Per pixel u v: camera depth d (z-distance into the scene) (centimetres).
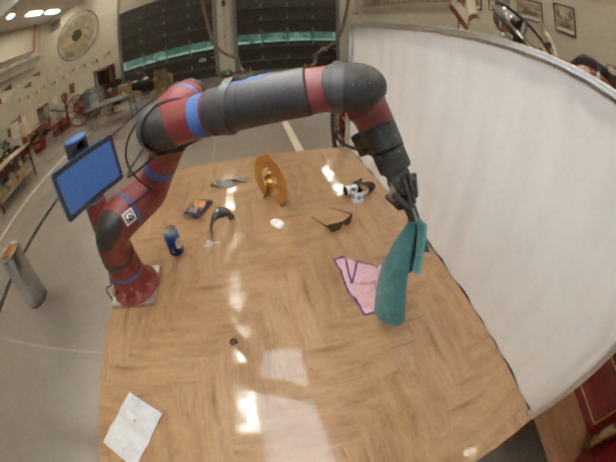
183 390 67.2
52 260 212.9
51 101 833.1
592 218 35.8
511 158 62.4
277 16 935.8
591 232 36.6
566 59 208.5
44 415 86.9
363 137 56.4
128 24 772.8
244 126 46.2
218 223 128.0
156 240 119.2
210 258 110.4
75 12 596.0
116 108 832.1
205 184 156.7
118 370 68.7
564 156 42.4
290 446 56.0
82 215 276.4
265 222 127.8
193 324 86.0
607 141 26.4
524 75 47.3
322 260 108.9
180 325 85.4
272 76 41.6
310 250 113.3
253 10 897.8
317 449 55.2
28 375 106.7
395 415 61.3
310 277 102.3
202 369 73.4
